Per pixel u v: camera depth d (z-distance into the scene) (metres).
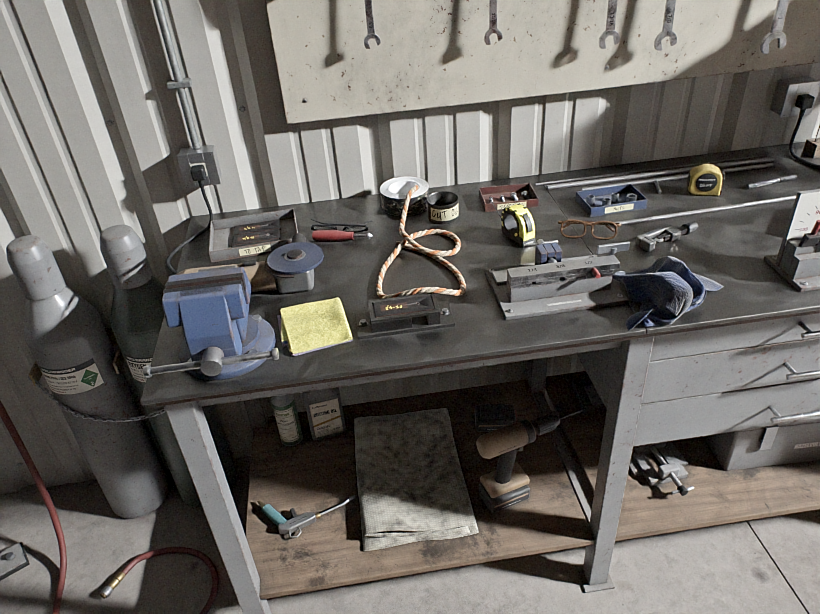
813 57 1.638
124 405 1.827
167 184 1.627
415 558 1.635
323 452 1.933
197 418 1.234
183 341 1.229
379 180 1.722
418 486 1.795
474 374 2.132
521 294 1.265
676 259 1.271
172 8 1.408
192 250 1.537
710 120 1.738
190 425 1.236
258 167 1.657
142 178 1.613
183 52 1.460
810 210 1.245
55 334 1.618
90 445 1.829
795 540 1.831
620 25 1.527
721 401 1.435
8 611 1.810
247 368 1.165
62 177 1.582
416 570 1.613
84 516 2.048
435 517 1.710
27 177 1.571
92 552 1.942
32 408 1.963
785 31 1.590
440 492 1.775
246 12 1.432
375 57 1.491
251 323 1.230
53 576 1.887
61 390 1.708
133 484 1.943
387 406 2.070
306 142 1.614
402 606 1.744
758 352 1.363
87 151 1.555
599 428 1.941
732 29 1.569
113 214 1.652
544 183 1.693
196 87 1.506
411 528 1.673
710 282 1.300
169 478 2.147
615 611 1.699
